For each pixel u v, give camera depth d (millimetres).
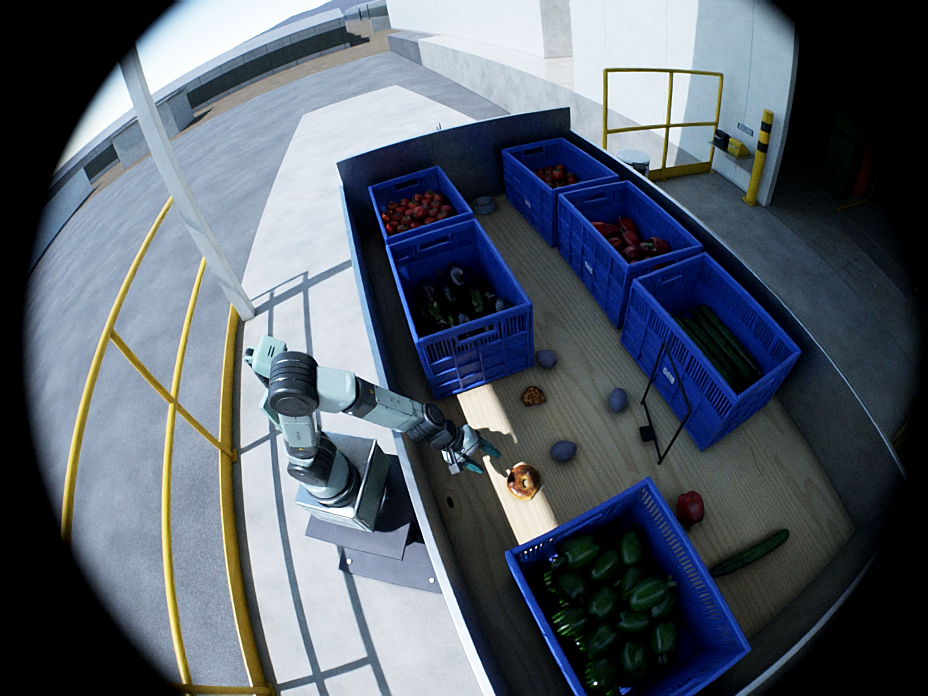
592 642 707
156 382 1432
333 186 4324
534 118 1866
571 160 1930
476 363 1301
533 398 1303
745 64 2290
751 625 728
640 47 3439
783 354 1012
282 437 2037
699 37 2588
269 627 1366
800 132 4414
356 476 1119
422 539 1623
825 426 935
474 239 1549
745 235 2685
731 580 838
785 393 1117
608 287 1420
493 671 664
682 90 3244
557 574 834
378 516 1259
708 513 986
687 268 1254
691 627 741
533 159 1970
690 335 1179
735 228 2749
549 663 799
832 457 909
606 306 1502
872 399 1609
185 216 1962
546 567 965
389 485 1343
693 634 735
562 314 1541
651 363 1261
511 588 953
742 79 2429
